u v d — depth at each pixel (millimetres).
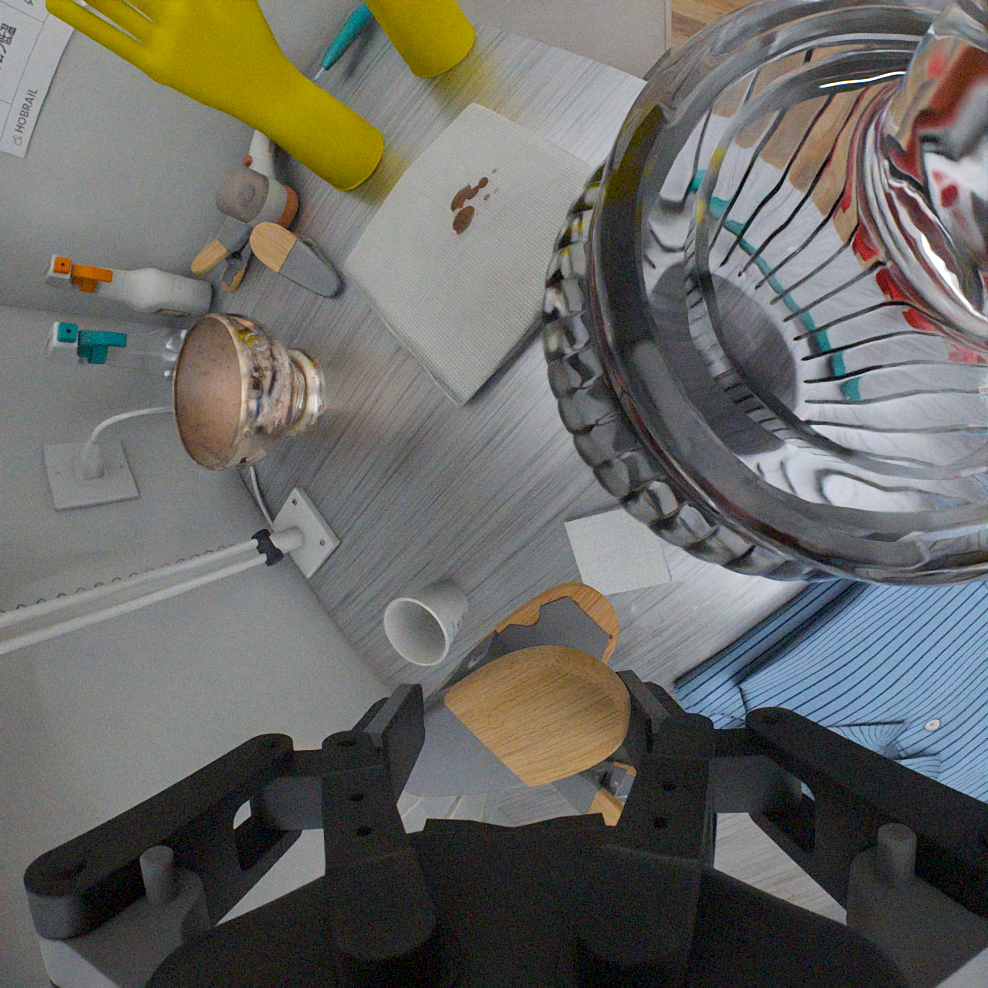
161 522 322
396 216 308
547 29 619
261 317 418
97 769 143
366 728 78
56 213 318
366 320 346
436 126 317
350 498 353
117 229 393
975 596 131
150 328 518
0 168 240
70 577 221
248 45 201
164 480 360
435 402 313
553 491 271
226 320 277
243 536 383
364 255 324
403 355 327
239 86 223
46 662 167
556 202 251
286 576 382
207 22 174
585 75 257
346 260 339
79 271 310
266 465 411
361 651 351
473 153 277
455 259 285
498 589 288
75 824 110
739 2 836
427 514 316
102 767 146
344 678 328
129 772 155
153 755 174
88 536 256
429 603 259
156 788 159
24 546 206
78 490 270
